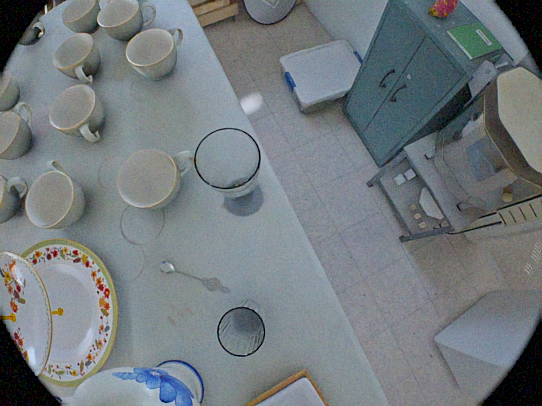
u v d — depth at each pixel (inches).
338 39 74.02
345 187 63.45
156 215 18.91
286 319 16.99
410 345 53.55
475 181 32.70
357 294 56.73
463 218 40.56
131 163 17.34
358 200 62.56
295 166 64.98
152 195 18.96
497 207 35.01
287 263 17.97
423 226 53.45
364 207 62.08
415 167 44.11
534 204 29.43
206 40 23.59
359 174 64.36
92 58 20.19
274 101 70.11
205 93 21.74
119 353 16.29
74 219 16.96
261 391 15.75
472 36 32.88
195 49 23.10
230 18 78.86
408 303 56.04
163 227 18.67
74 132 18.20
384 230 60.56
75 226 18.67
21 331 11.99
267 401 13.94
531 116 25.94
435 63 35.66
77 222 18.75
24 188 18.21
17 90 20.82
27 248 18.16
